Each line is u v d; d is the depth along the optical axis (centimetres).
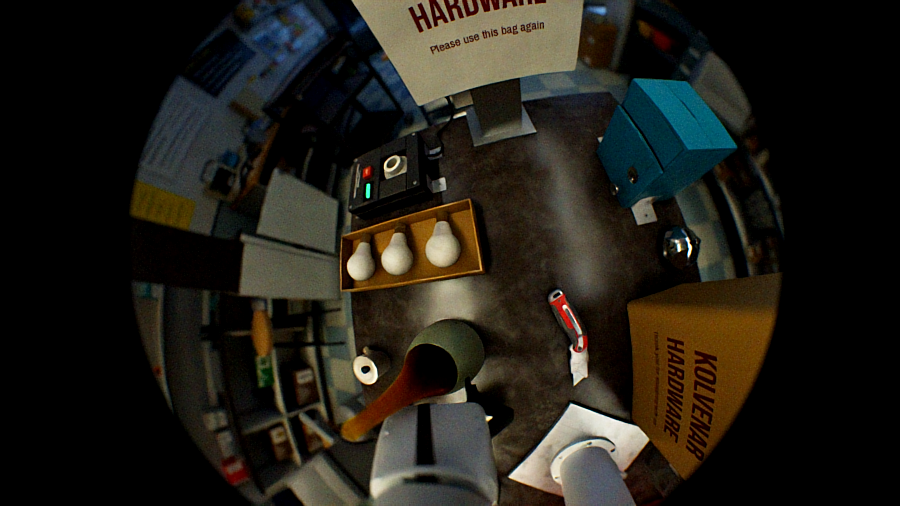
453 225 36.1
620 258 26.3
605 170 29.8
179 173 58.2
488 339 30.3
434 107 141.6
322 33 190.8
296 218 114.9
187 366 47.5
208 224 84.9
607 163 28.2
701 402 7.1
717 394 5.7
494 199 35.3
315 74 77.0
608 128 24.0
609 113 31.4
